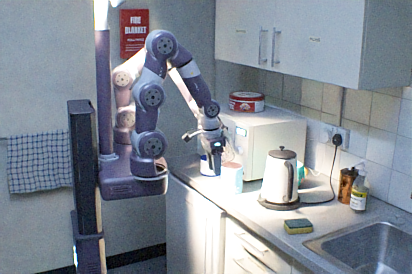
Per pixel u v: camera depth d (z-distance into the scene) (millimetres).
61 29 2459
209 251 2086
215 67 3025
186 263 2327
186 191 2218
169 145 3003
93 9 2523
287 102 2417
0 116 2403
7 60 2350
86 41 2550
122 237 2992
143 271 2988
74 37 2508
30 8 2344
